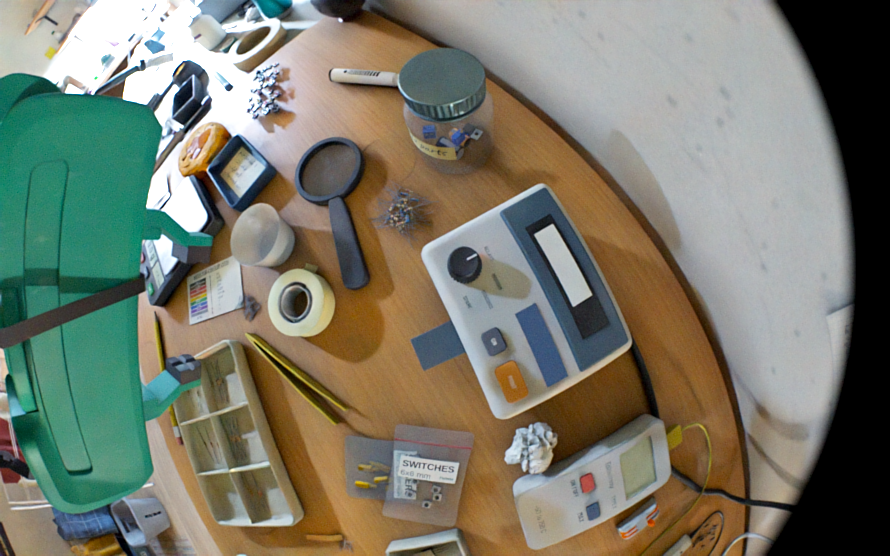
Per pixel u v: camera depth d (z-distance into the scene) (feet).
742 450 0.266
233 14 1.810
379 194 0.854
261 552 0.745
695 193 0.366
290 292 0.849
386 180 0.856
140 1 3.480
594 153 0.665
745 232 0.247
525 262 0.501
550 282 0.465
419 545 0.555
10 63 2.194
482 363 0.496
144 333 1.168
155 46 2.125
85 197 0.265
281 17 1.441
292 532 0.728
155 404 0.439
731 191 0.255
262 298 0.934
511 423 0.603
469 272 0.499
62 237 0.248
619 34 0.314
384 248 0.815
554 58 0.545
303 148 1.004
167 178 1.342
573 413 0.550
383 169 0.867
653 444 0.385
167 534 3.992
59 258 0.249
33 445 0.187
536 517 0.456
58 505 0.201
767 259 0.194
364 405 0.746
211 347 0.900
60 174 0.230
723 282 0.360
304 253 0.907
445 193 0.782
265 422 0.819
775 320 0.182
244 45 1.443
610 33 0.333
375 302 0.794
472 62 0.528
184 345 1.040
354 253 0.810
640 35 0.269
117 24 3.567
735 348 0.344
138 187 0.328
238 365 0.849
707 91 0.203
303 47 1.170
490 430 0.618
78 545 3.010
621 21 0.284
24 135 0.166
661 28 0.212
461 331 0.527
